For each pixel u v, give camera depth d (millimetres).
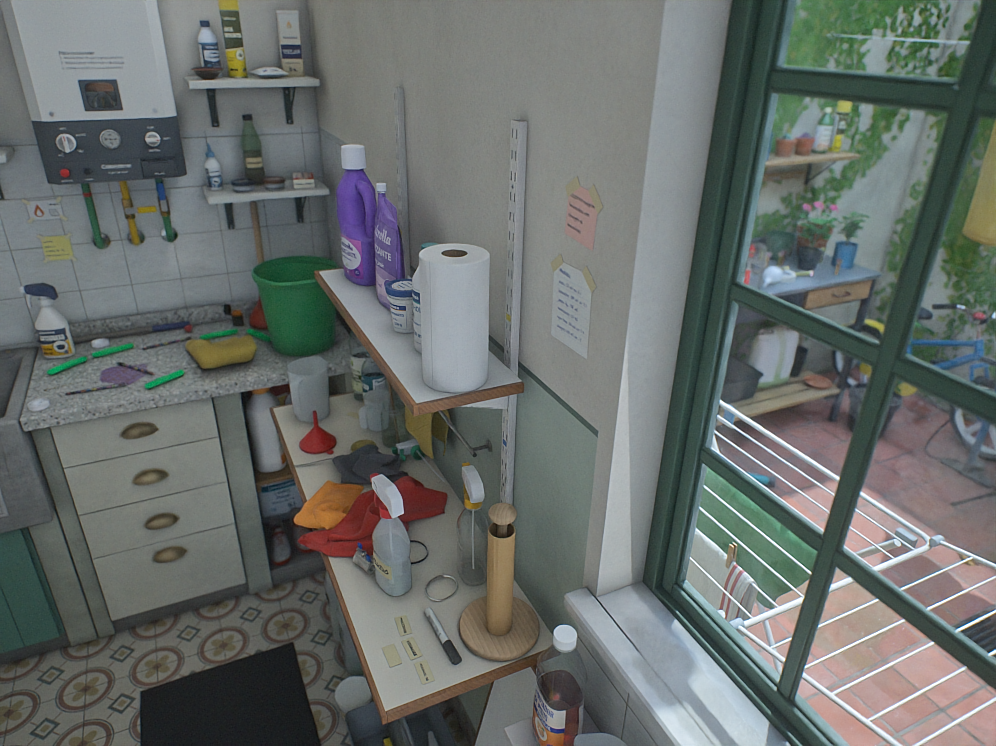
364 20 1670
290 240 2455
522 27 1005
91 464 2010
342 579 1372
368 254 1548
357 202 1540
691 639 1040
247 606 2416
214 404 2112
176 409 2051
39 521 1965
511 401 1252
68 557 2115
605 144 872
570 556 1172
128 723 2009
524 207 1098
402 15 1434
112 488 2067
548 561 1258
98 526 2098
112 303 2290
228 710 2048
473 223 1293
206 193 2158
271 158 2314
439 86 1323
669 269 889
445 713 2057
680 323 938
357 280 1583
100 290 2258
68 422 1886
